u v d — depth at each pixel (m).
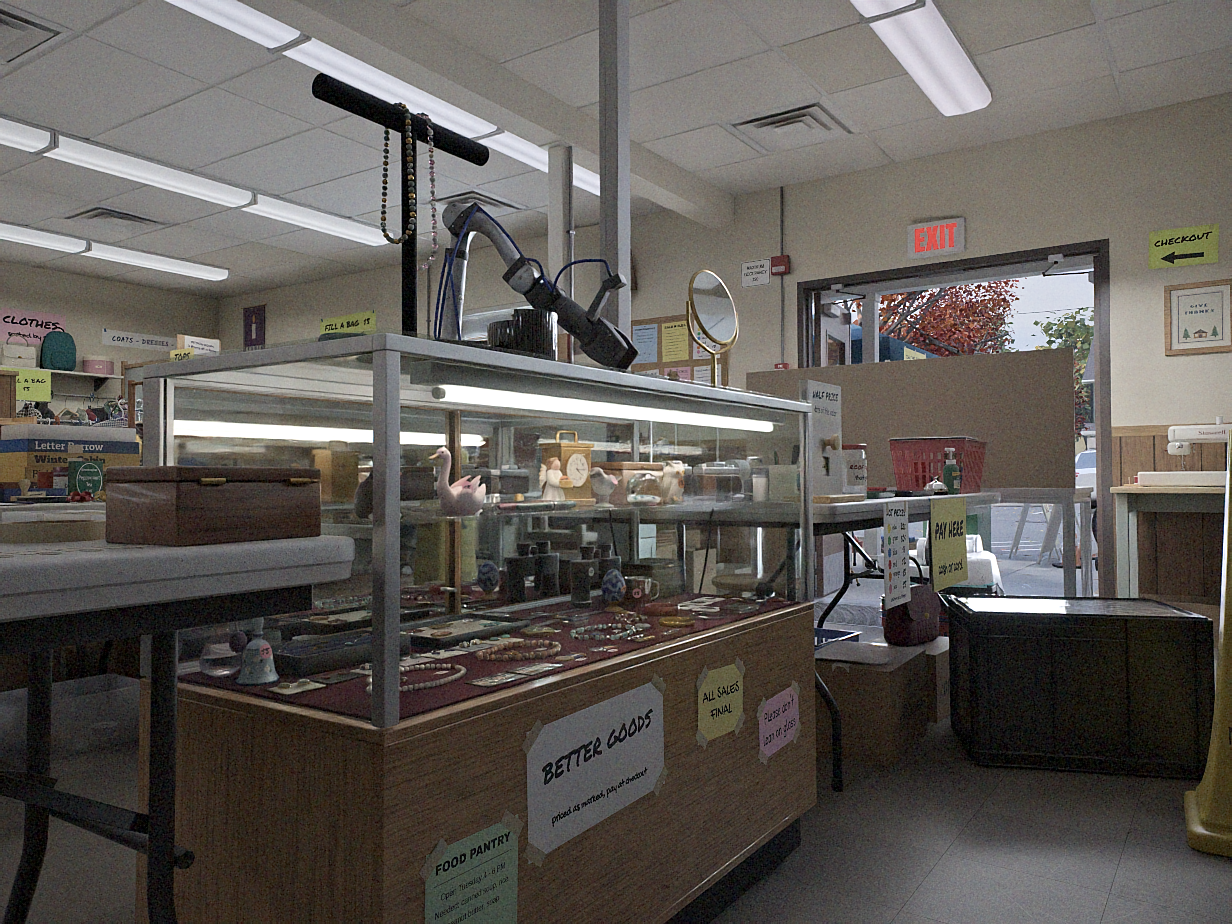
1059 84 4.526
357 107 1.194
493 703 1.127
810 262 5.922
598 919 1.303
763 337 6.104
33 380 6.209
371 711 1.058
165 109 4.780
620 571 1.997
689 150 5.360
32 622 0.746
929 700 2.966
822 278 5.873
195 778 1.184
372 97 1.211
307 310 8.905
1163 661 2.435
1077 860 1.908
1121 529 4.388
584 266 6.976
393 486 0.998
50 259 8.036
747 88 4.520
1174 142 4.793
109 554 0.762
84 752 2.697
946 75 4.201
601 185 2.371
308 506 0.968
